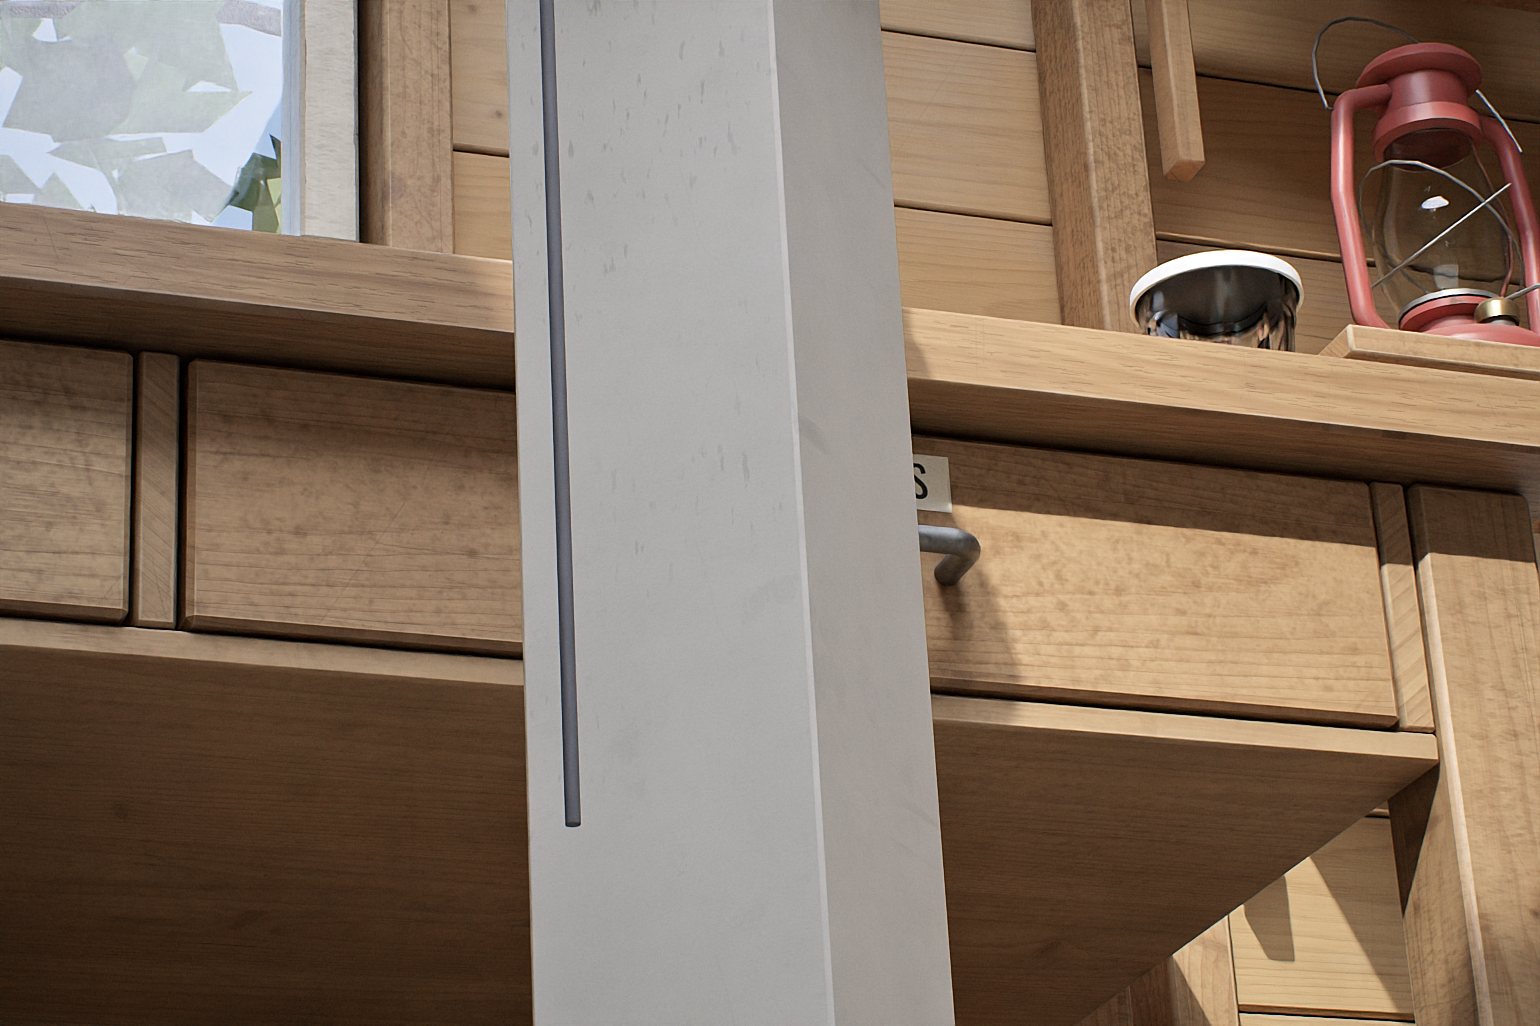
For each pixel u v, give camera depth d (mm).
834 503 1228
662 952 1164
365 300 1644
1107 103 2606
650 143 1278
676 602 1208
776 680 1182
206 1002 2022
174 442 1635
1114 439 1787
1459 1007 1751
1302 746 1764
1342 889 2492
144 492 1621
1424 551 1829
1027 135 2662
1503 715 1803
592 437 1244
